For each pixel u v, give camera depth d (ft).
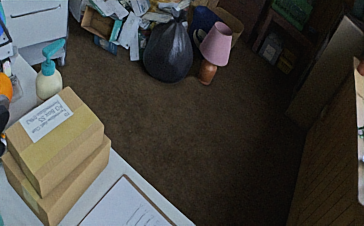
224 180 5.824
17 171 1.511
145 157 5.327
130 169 2.172
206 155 5.996
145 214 2.005
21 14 4.059
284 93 8.822
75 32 6.427
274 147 7.096
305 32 8.651
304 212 5.269
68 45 6.085
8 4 3.812
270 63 9.534
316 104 7.516
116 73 6.227
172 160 5.555
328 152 5.617
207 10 7.776
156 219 2.021
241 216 5.497
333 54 6.637
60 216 1.672
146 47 6.414
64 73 5.586
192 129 6.244
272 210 5.911
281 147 7.219
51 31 4.836
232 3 9.065
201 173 5.677
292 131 7.839
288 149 7.302
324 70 6.955
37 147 1.485
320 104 7.455
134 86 6.235
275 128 7.561
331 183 4.693
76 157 1.647
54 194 1.553
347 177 4.193
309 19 9.347
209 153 6.062
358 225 3.092
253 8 8.814
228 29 6.683
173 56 6.214
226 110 7.097
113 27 5.997
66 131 1.630
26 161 1.409
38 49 5.132
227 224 5.263
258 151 6.753
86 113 1.767
